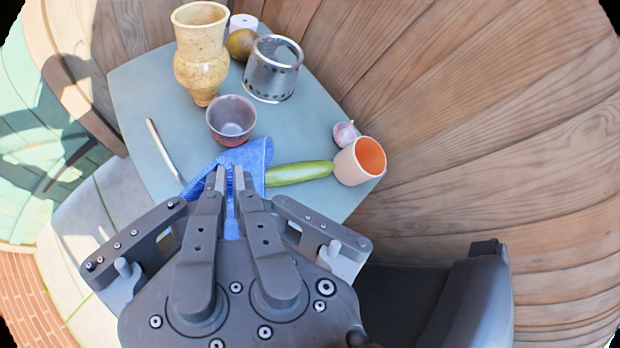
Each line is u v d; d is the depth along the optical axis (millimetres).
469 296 185
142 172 219
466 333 142
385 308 309
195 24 171
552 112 126
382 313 302
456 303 196
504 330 130
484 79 199
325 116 399
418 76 288
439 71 250
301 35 400
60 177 319
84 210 486
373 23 274
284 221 98
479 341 122
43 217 265
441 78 255
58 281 271
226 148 289
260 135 321
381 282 389
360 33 305
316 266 66
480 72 198
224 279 51
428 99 296
